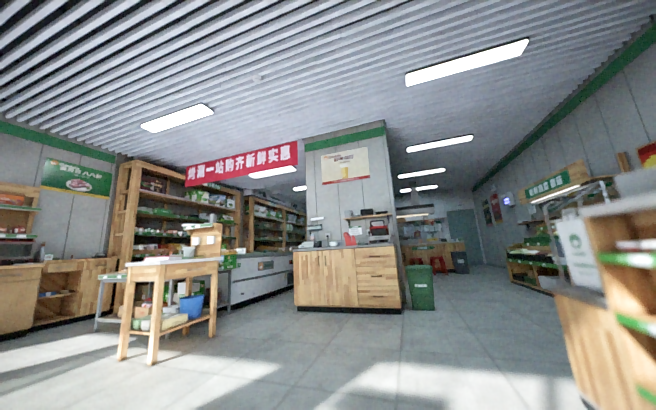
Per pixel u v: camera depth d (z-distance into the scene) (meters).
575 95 3.151
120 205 3.991
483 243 7.861
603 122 2.796
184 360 1.756
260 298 3.910
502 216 6.041
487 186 6.814
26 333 2.760
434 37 2.214
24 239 2.987
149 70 2.388
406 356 1.605
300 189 7.950
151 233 4.106
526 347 1.631
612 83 2.620
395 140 4.322
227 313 3.121
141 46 2.124
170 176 4.814
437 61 2.497
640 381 0.711
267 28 2.024
